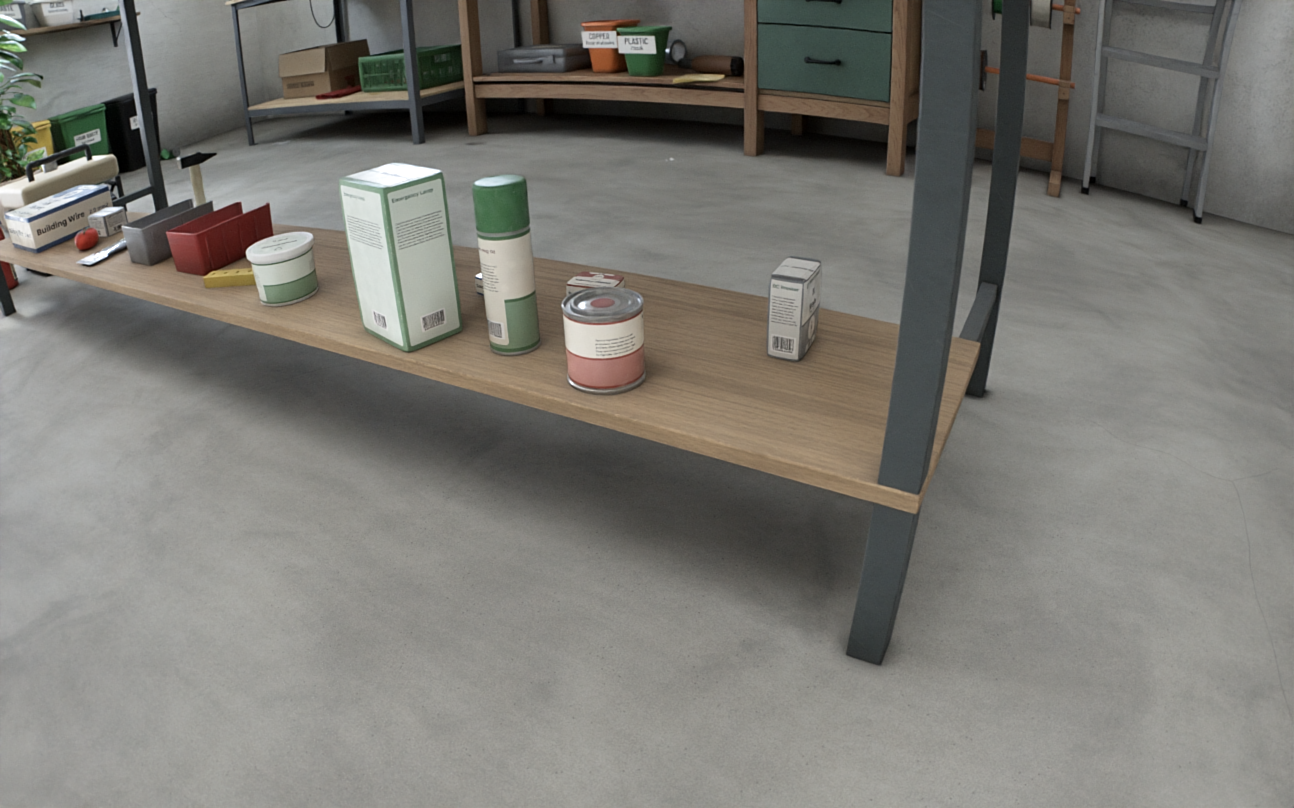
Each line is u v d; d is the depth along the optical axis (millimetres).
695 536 905
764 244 1762
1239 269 1738
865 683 708
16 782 582
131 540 912
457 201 2188
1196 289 1583
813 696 700
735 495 968
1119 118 2156
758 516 931
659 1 2964
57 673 706
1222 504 891
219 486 1015
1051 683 682
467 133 3158
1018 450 1027
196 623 788
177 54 3744
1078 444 1034
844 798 603
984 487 959
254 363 1343
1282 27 1862
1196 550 820
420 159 2755
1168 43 2059
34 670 706
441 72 3173
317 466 1051
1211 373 1215
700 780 629
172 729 659
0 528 929
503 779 634
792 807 600
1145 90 2183
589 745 665
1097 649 711
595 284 951
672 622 791
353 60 3428
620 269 1644
